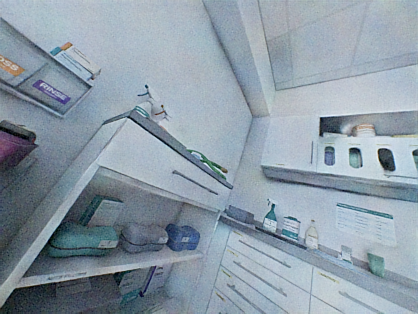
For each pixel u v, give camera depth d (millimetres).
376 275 664
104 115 551
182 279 671
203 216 804
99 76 526
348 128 1103
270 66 1692
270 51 1546
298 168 980
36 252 231
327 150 971
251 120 1924
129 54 608
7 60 304
